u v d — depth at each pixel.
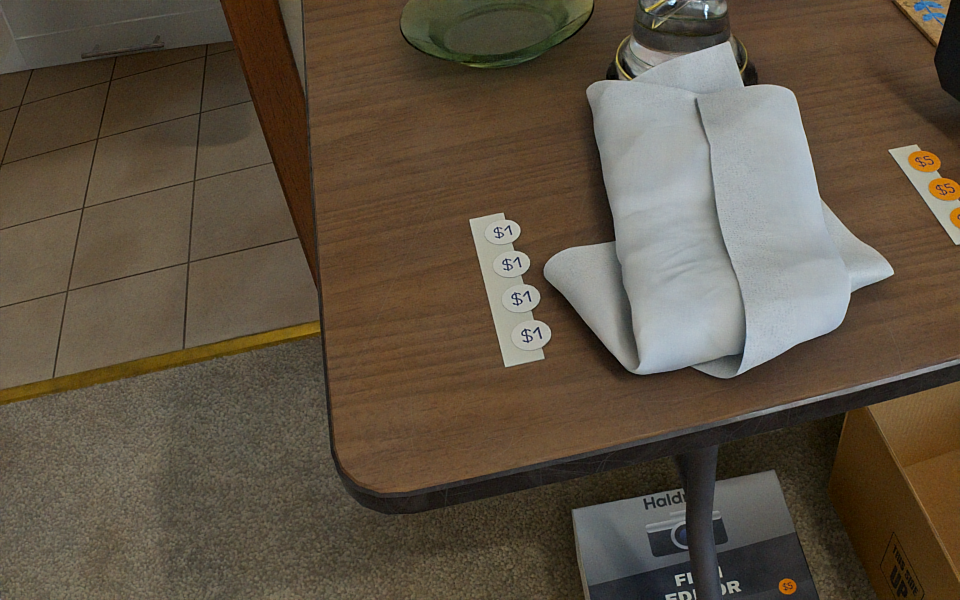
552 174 0.558
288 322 1.544
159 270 1.666
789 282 0.448
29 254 1.743
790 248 0.467
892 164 0.534
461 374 0.466
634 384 0.450
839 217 0.509
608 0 0.683
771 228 0.480
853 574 1.143
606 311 0.461
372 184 0.570
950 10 0.514
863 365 0.442
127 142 1.950
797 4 0.657
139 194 1.822
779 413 0.435
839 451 1.154
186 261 1.673
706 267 0.464
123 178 1.865
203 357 1.510
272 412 1.425
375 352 0.481
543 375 0.460
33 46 2.179
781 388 0.439
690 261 0.468
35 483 1.376
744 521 1.083
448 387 0.461
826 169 0.536
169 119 1.986
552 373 0.460
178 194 1.806
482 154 0.577
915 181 0.521
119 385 1.495
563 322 0.481
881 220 0.504
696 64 0.565
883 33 0.624
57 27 2.149
